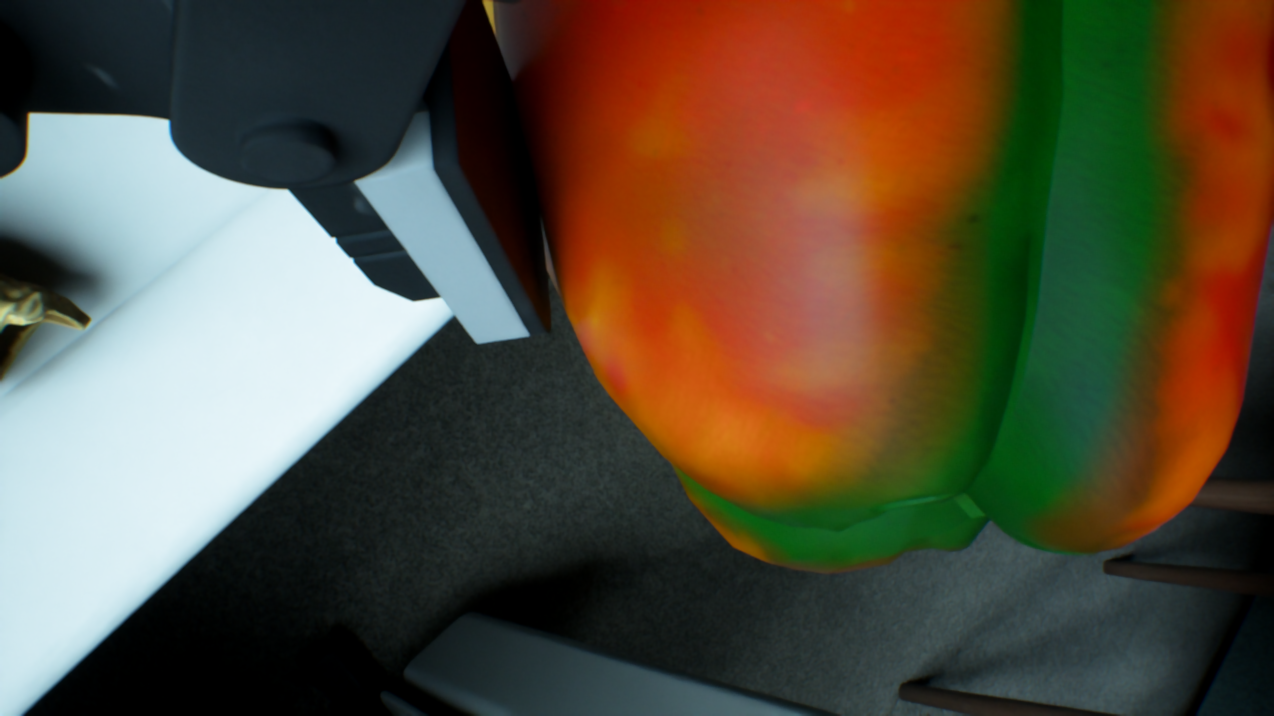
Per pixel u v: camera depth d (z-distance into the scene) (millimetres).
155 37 57
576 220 89
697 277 81
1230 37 81
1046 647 1456
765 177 77
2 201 165
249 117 56
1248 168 83
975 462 85
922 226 76
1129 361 83
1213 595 1641
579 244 89
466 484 1081
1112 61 81
